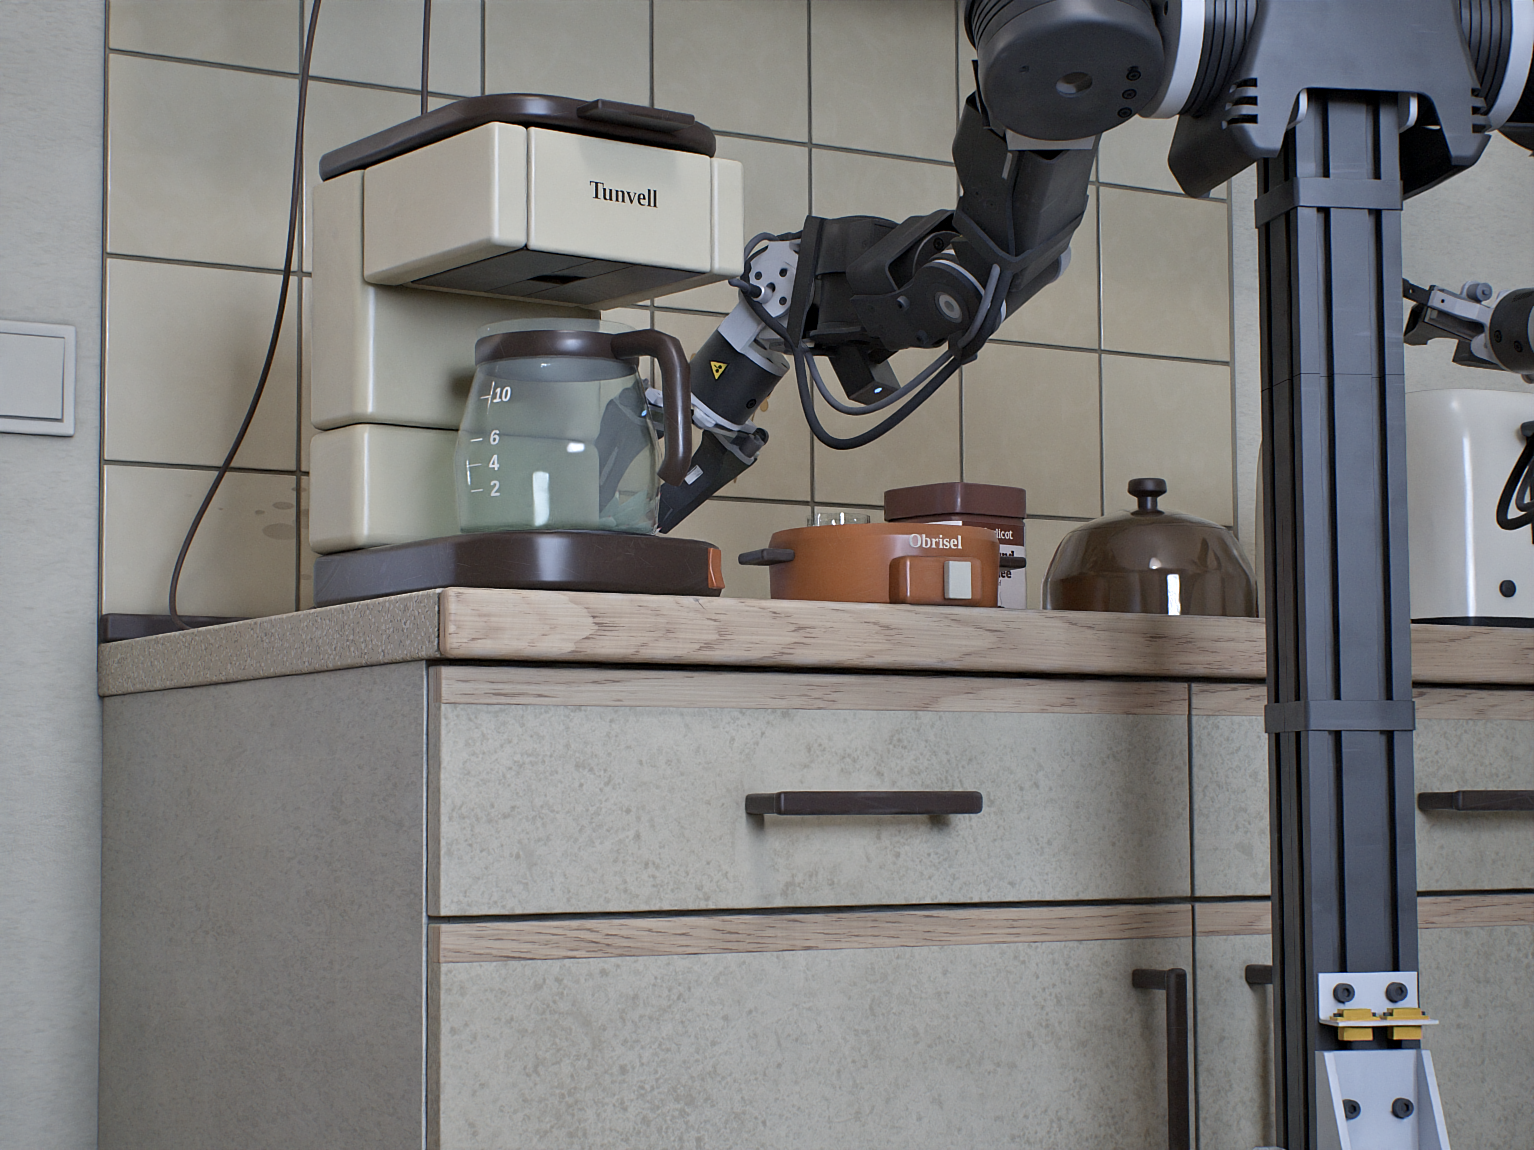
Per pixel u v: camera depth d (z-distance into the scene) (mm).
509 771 1601
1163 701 1843
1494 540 2133
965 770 1760
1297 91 1548
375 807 1650
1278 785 1593
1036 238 1680
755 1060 1669
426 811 1595
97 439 2090
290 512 2157
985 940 1758
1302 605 1557
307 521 2163
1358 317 1572
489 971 1586
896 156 2469
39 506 2064
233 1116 1825
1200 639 1835
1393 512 1567
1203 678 1889
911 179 2473
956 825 1754
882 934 1720
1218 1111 1843
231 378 2140
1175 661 1823
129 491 2093
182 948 1917
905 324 1794
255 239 2158
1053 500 2527
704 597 1651
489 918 1610
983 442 2492
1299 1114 1554
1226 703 1870
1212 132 1569
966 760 1761
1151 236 2605
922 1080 1728
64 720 2063
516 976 1594
